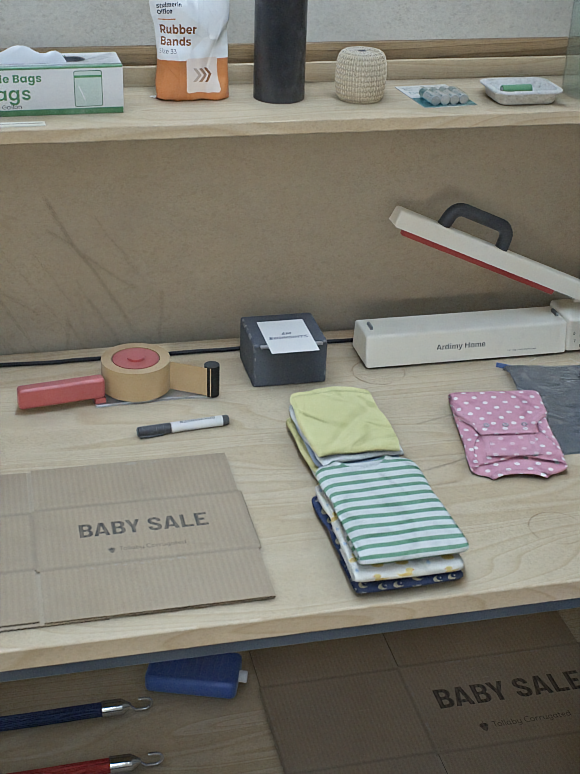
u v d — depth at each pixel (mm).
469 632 2298
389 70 1936
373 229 2098
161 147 1944
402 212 1930
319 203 2052
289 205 2041
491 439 1796
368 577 1470
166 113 1738
